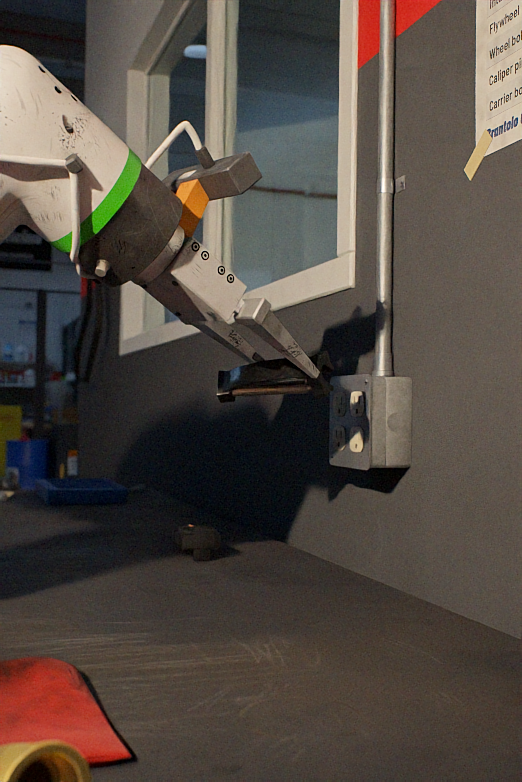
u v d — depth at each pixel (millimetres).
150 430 2205
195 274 745
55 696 538
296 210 3665
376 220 1049
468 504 850
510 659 671
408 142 979
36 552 1135
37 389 9719
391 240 1001
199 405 1776
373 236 1056
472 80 860
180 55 2474
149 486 2201
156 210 705
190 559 1100
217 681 605
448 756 479
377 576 1026
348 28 1123
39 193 660
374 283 1050
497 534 804
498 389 808
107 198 677
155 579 966
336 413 1014
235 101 1875
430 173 932
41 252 13986
